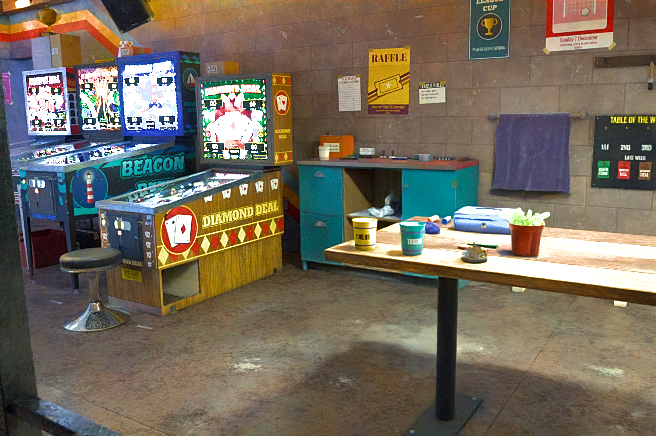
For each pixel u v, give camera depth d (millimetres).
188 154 5000
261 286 4263
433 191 3959
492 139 4166
